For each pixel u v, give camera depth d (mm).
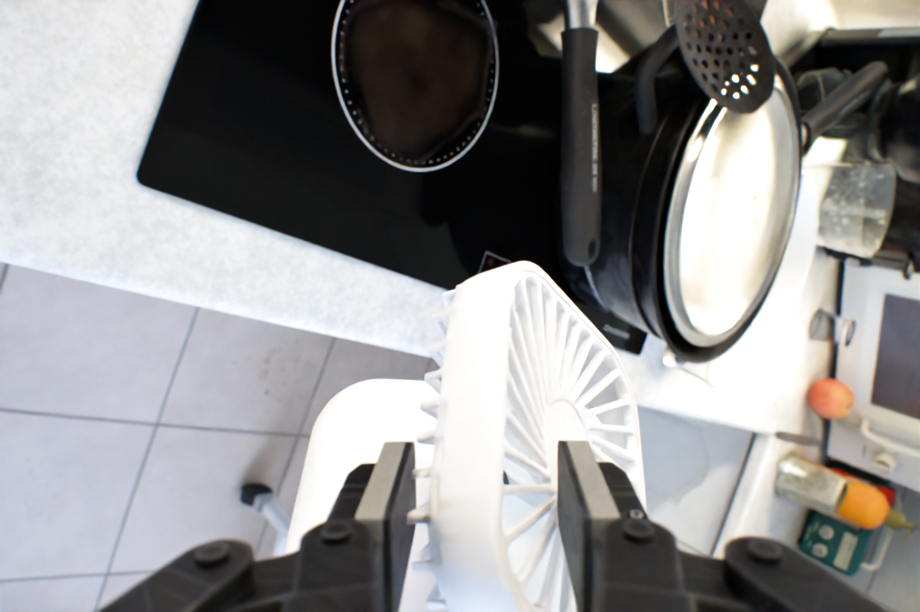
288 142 384
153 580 92
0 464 1109
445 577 125
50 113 303
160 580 92
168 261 359
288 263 409
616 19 562
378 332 473
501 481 127
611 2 552
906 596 1452
